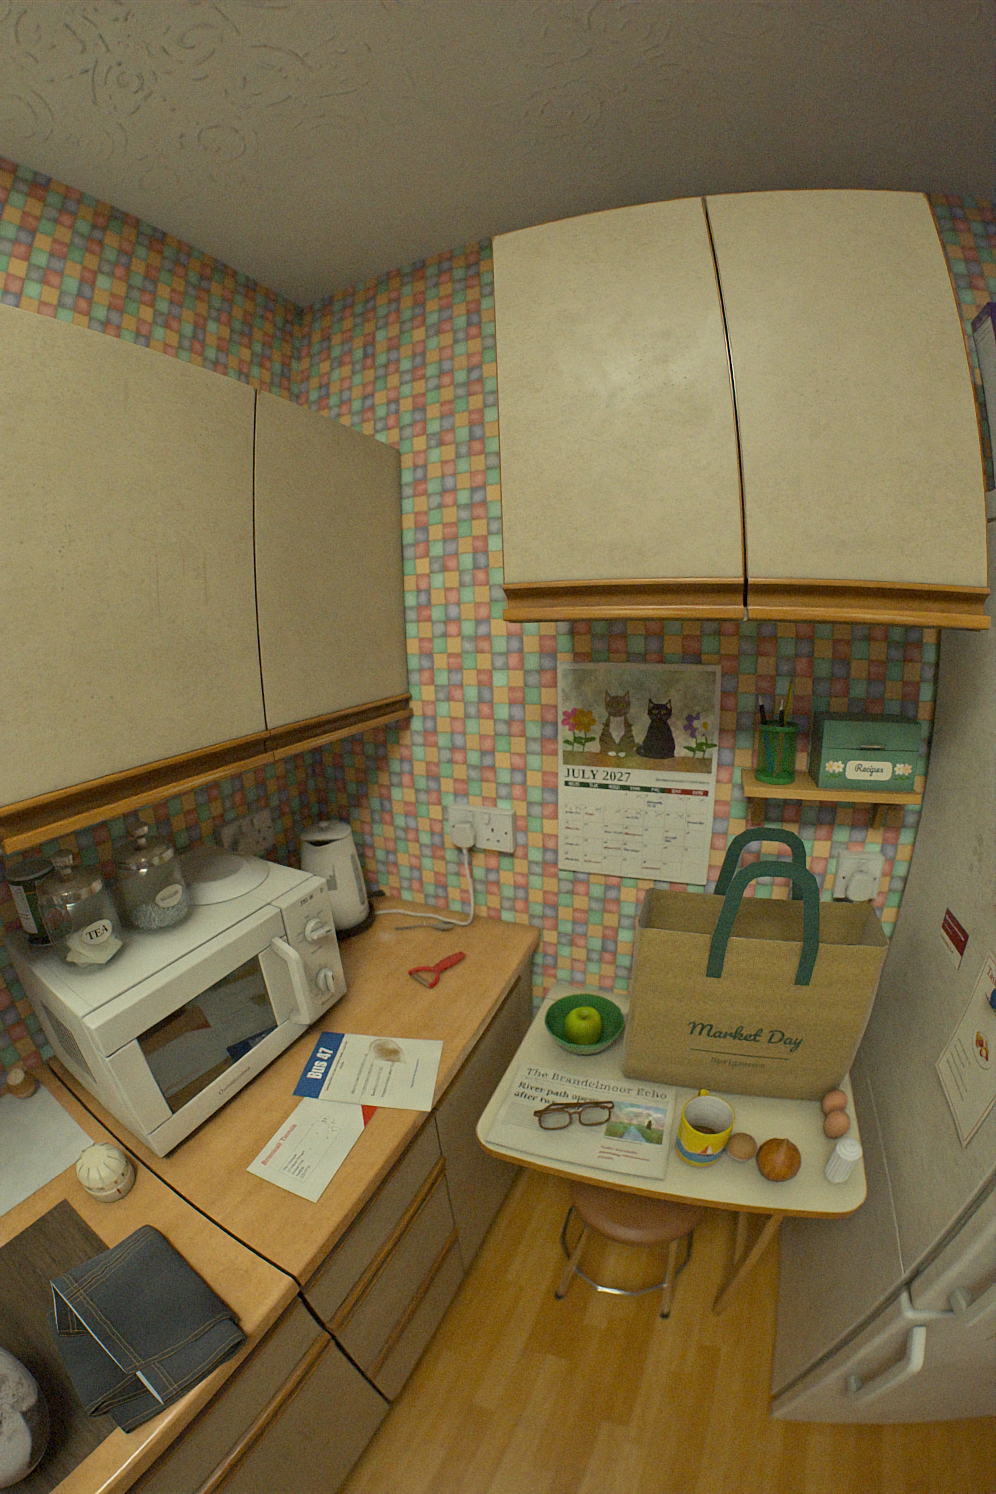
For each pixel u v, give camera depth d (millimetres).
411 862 1205
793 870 655
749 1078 712
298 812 1225
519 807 1068
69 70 250
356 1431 398
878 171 501
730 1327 676
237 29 288
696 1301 762
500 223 804
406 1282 591
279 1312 320
